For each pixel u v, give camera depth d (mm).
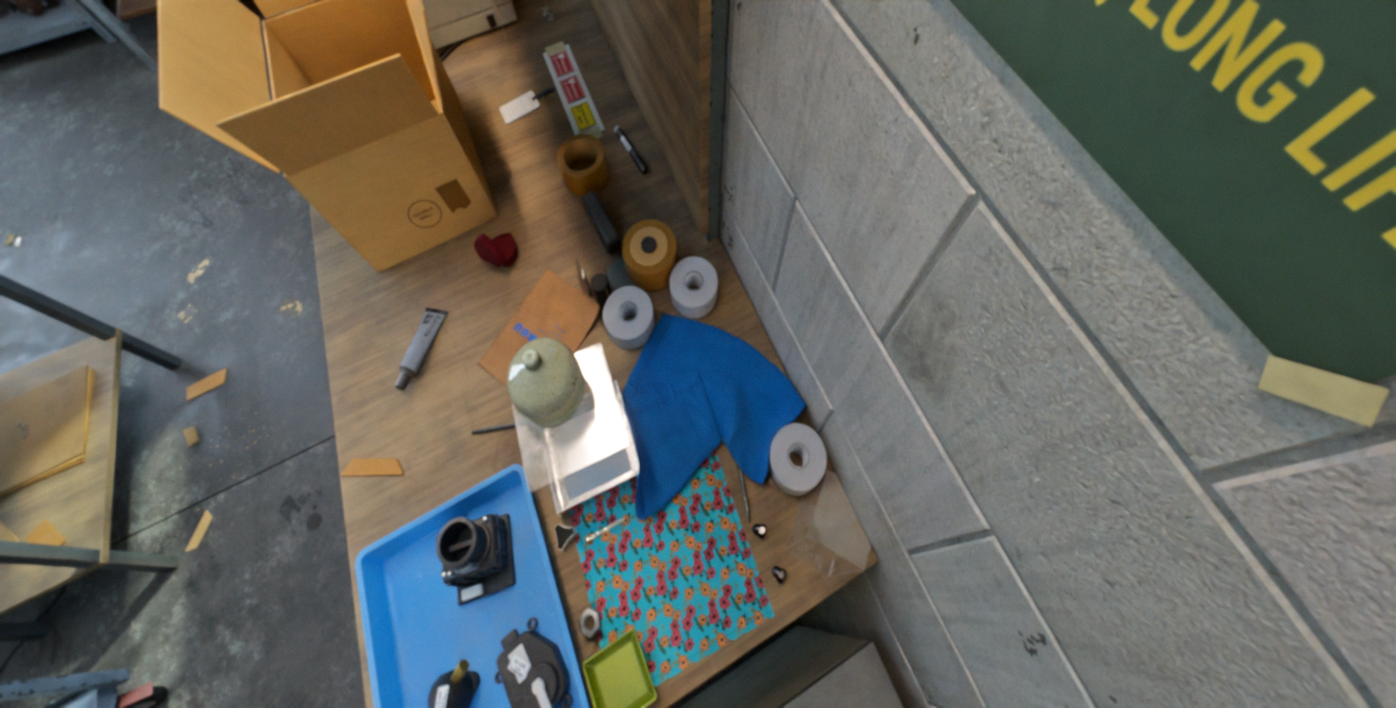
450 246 918
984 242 337
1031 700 470
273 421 1727
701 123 685
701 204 824
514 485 743
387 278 891
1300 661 239
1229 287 212
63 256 1983
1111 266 261
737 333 853
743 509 740
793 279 669
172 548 1565
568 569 706
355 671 1440
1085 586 355
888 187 413
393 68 626
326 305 869
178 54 630
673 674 657
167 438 1701
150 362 1809
